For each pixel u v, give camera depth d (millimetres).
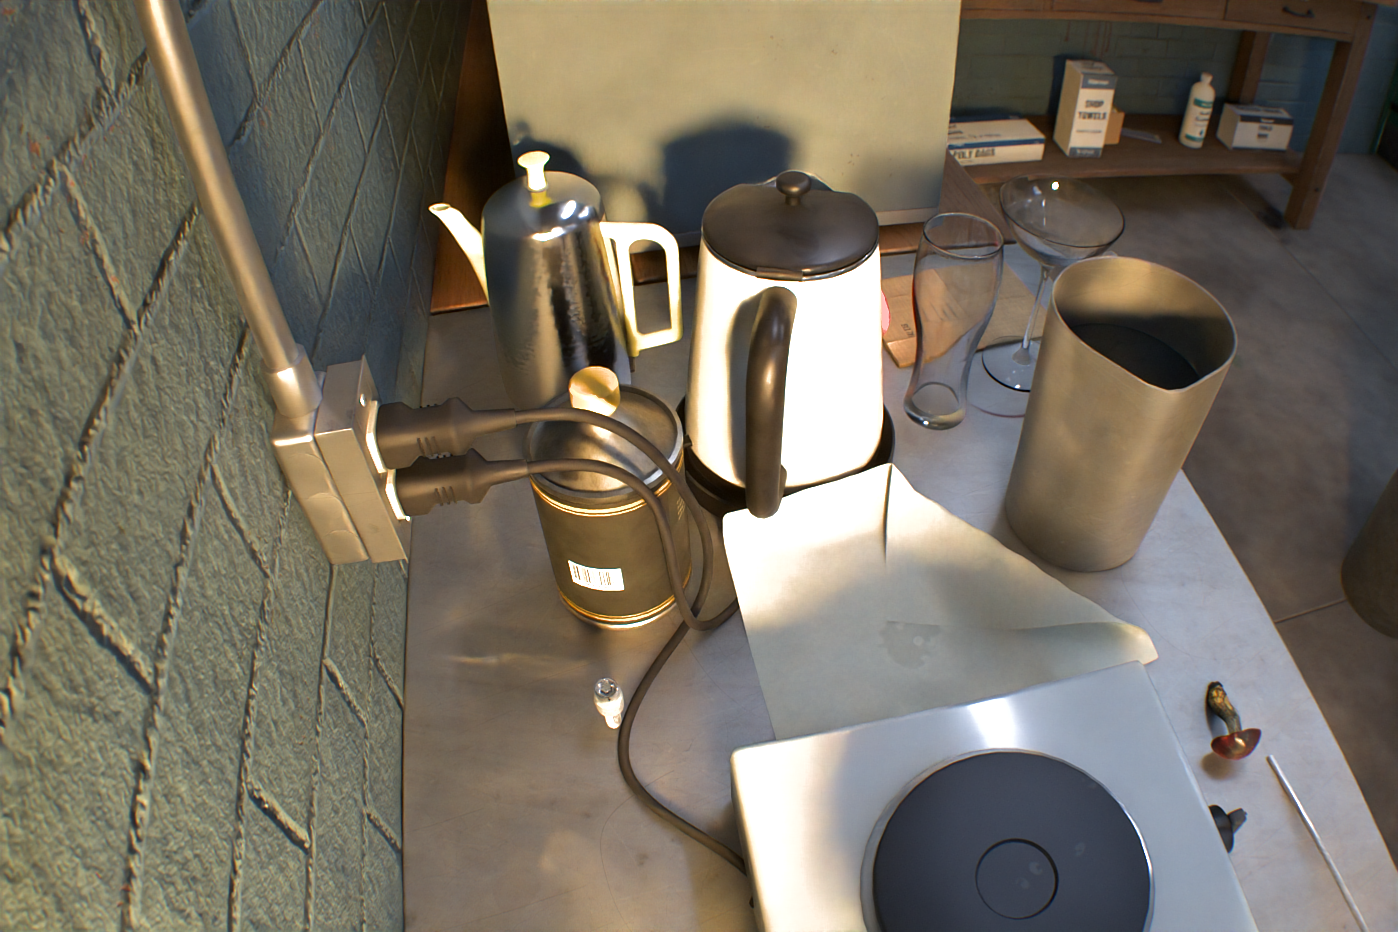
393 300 759
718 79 821
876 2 785
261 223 450
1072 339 538
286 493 448
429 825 540
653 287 922
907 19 800
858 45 814
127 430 289
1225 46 2679
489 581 675
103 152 281
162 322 326
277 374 418
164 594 301
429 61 1072
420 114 978
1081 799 447
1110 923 397
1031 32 2598
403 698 609
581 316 715
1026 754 470
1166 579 643
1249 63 2643
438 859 524
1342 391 2068
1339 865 468
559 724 590
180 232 348
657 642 633
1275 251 2525
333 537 481
